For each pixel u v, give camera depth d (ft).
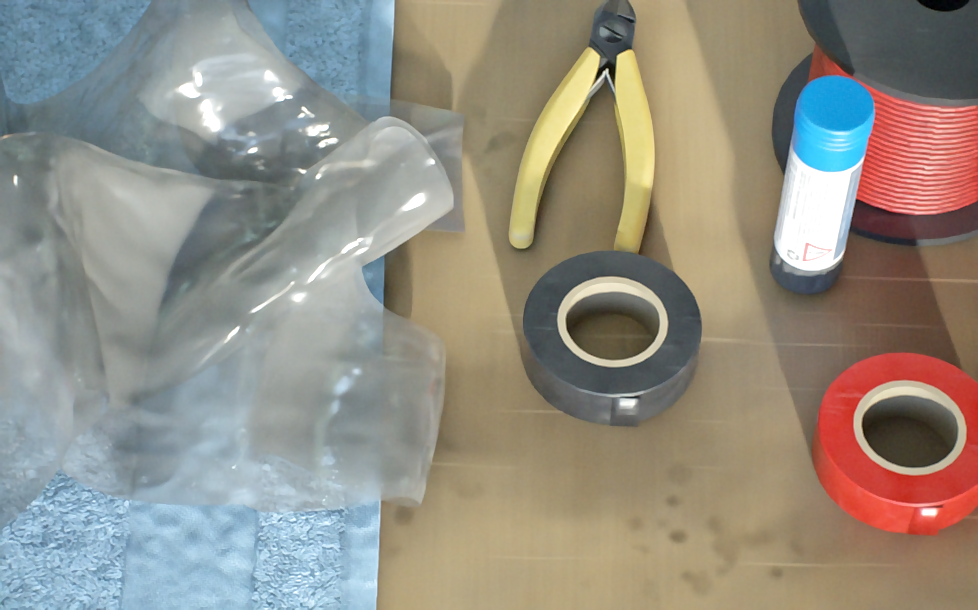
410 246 3.336
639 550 3.109
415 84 3.475
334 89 3.449
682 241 3.348
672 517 3.133
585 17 3.541
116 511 3.104
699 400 3.221
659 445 3.186
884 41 3.166
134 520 3.098
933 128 3.220
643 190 3.342
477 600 3.069
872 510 3.105
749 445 3.188
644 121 3.400
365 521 3.102
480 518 3.127
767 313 3.292
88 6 3.513
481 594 3.073
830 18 3.183
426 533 3.115
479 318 3.279
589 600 3.072
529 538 3.114
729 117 3.455
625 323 3.279
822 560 3.106
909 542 3.121
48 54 3.468
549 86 3.477
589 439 3.189
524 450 3.179
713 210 3.375
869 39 3.167
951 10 3.285
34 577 3.055
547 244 3.341
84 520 3.096
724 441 3.191
